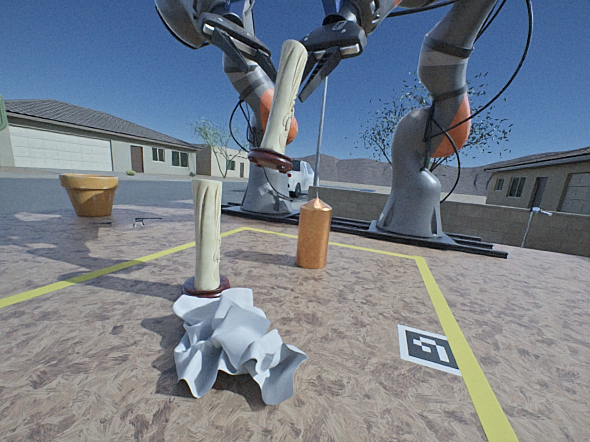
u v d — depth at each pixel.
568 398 0.238
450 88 0.708
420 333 0.321
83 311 0.299
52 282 0.359
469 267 0.626
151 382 0.212
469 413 0.212
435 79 0.709
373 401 0.214
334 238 0.796
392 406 0.211
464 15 0.607
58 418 0.176
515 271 0.630
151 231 0.672
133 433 0.171
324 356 0.263
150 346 0.253
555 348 0.317
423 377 0.247
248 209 1.002
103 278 0.385
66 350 0.237
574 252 3.974
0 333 0.251
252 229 0.809
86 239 0.557
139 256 0.488
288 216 0.995
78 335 0.258
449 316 0.371
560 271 0.670
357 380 0.235
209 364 0.233
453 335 0.323
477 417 0.208
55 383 0.202
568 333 0.356
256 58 0.441
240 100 0.928
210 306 0.301
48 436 0.164
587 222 3.853
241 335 0.218
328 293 0.408
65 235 0.570
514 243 4.224
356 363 0.257
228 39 0.380
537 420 0.211
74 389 0.199
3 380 0.200
